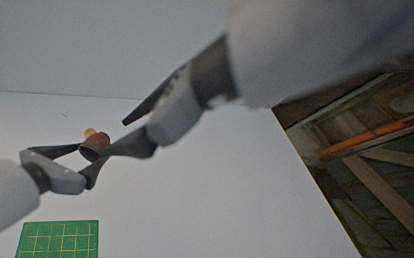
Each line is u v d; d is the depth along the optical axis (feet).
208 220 1.621
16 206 0.405
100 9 1.578
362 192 4.104
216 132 2.236
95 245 1.493
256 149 2.084
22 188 0.421
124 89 2.452
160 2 1.491
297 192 1.778
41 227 1.575
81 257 1.443
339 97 2.776
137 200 1.728
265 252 1.474
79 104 2.539
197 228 1.581
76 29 1.758
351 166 4.224
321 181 4.635
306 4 0.172
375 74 2.367
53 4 1.574
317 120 5.476
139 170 1.920
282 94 0.249
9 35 1.877
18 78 2.437
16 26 1.782
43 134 2.213
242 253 1.470
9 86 2.600
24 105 2.524
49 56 2.071
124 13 1.590
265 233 1.559
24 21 1.731
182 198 1.740
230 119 2.369
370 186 3.935
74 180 0.561
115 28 1.716
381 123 4.177
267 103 0.278
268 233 1.559
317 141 5.385
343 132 4.894
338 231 1.569
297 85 0.228
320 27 0.173
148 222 1.610
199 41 1.760
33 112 2.442
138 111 0.731
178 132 0.357
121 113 2.433
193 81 0.327
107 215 1.645
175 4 1.495
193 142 2.143
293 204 1.708
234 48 0.233
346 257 1.455
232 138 2.180
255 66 0.227
